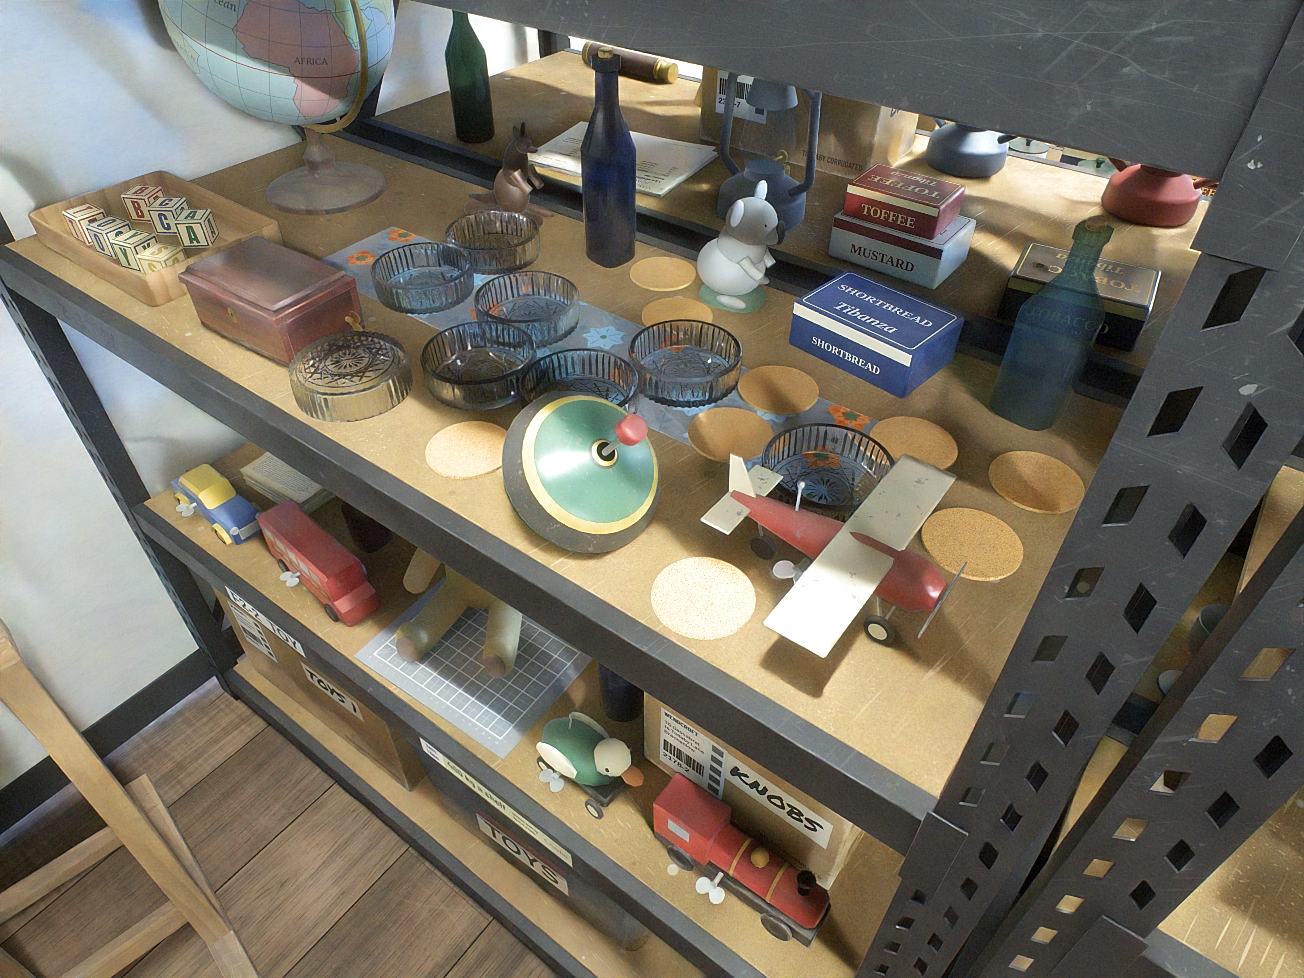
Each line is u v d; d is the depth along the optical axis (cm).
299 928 156.1
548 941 145.3
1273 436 31.3
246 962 147.2
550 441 72.8
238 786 176.7
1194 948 52.0
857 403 93.4
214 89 114.4
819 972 96.5
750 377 96.0
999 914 103.9
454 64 182.7
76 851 161.8
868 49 32.6
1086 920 52.9
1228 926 53.0
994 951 62.2
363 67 113.5
